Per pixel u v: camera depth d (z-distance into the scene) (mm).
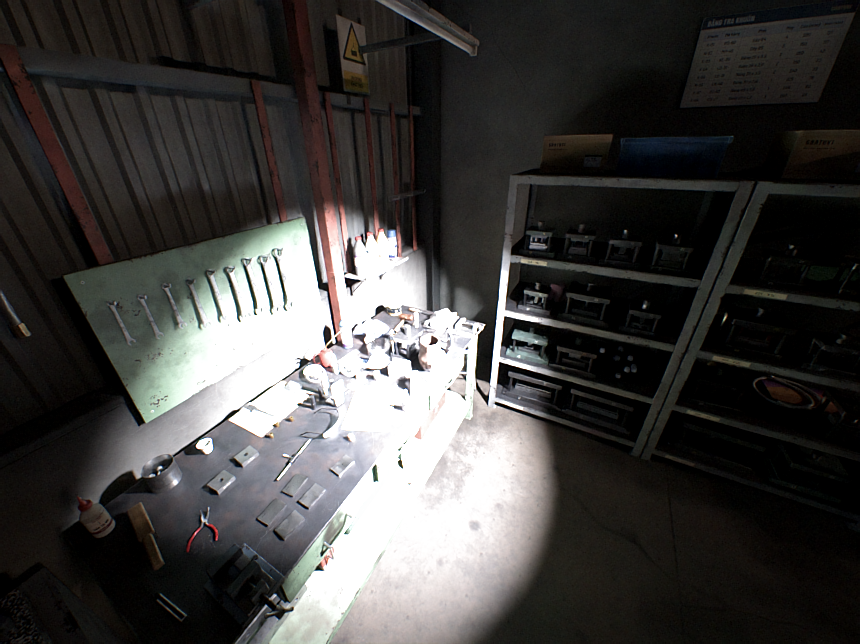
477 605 1529
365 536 1652
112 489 1227
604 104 2050
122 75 1014
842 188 1282
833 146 1366
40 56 860
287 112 1662
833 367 1565
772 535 1755
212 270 1332
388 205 2585
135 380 1192
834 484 1879
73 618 916
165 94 1209
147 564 964
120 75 1010
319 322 2031
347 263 2116
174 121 1252
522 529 1833
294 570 1012
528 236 2045
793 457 1841
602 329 2004
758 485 1917
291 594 1023
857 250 1763
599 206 2298
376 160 2330
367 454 1308
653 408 2037
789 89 1647
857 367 1605
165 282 1213
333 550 1545
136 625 835
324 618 1359
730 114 1795
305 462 1280
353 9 1884
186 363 1341
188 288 1288
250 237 1473
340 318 2066
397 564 1692
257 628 1332
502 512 1923
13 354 1010
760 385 2092
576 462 2213
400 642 1417
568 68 2063
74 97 1006
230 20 1341
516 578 1622
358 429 1426
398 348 1995
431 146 2559
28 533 1037
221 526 1063
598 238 2386
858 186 1259
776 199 1843
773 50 1619
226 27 1336
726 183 1451
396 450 1493
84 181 1061
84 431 1118
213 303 1389
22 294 1003
